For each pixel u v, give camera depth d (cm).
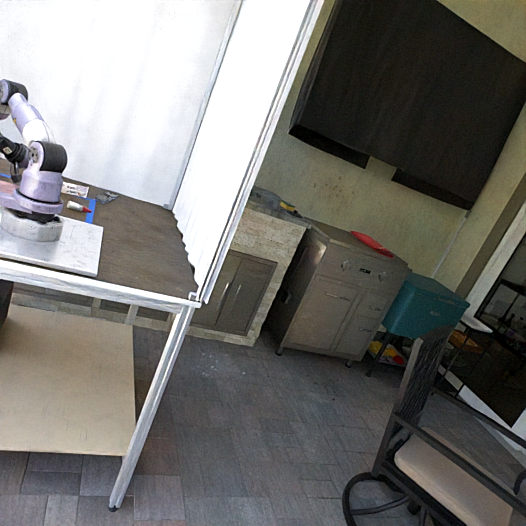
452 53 291.3
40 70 158.5
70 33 155.9
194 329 266.1
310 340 286.6
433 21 279.1
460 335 333.1
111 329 198.8
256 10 144.8
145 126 177.3
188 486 163.8
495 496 165.8
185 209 169.1
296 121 272.5
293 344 283.6
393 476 163.5
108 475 154.7
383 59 279.6
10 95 109.9
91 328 193.4
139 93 171.5
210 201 136.8
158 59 168.4
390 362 316.5
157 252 138.8
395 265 278.4
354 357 305.8
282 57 108.5
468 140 324.2
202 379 230.2
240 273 258.2
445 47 288.0
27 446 126.5
